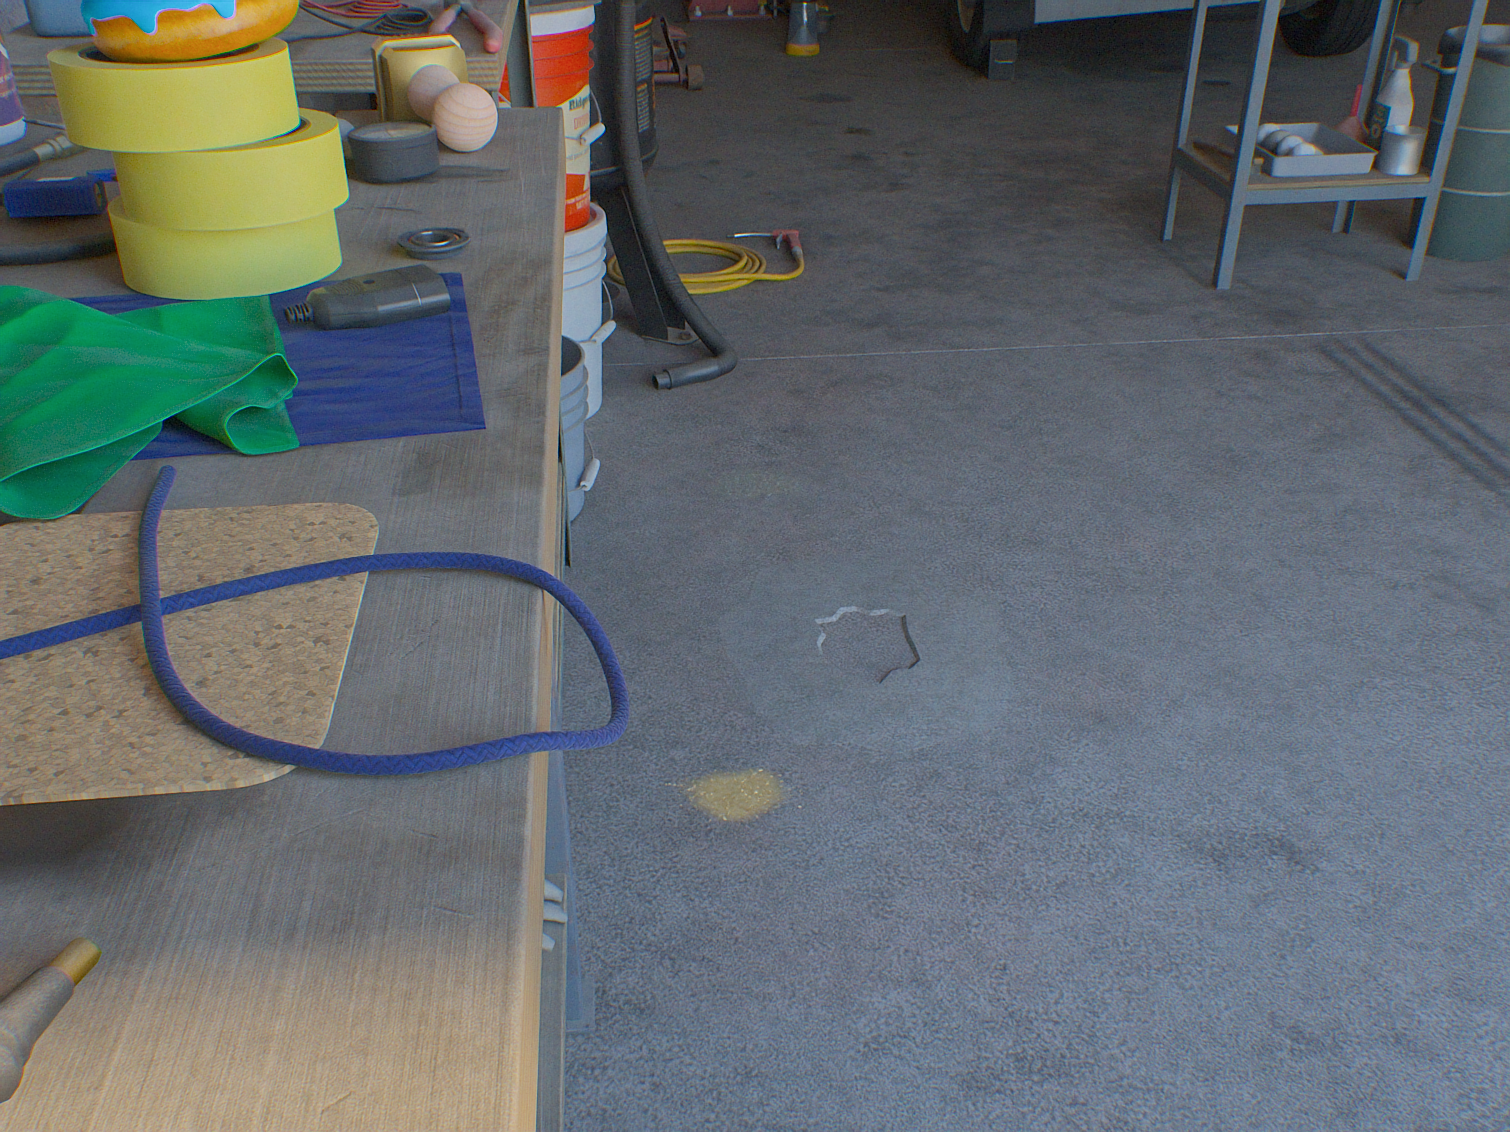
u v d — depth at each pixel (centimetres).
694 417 274.3
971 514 239.8
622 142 284.7
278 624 44.7
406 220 83.0
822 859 166.0
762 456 259.4
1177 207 395.2
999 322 318.6
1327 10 549.7
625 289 338.1
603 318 317.8
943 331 313.9
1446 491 246.7
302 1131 28.9
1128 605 214.6
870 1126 134.3
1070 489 247.7
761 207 396.9
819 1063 140.6
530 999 33.7
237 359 60.8
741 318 321.2
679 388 286.6
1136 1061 141.0
